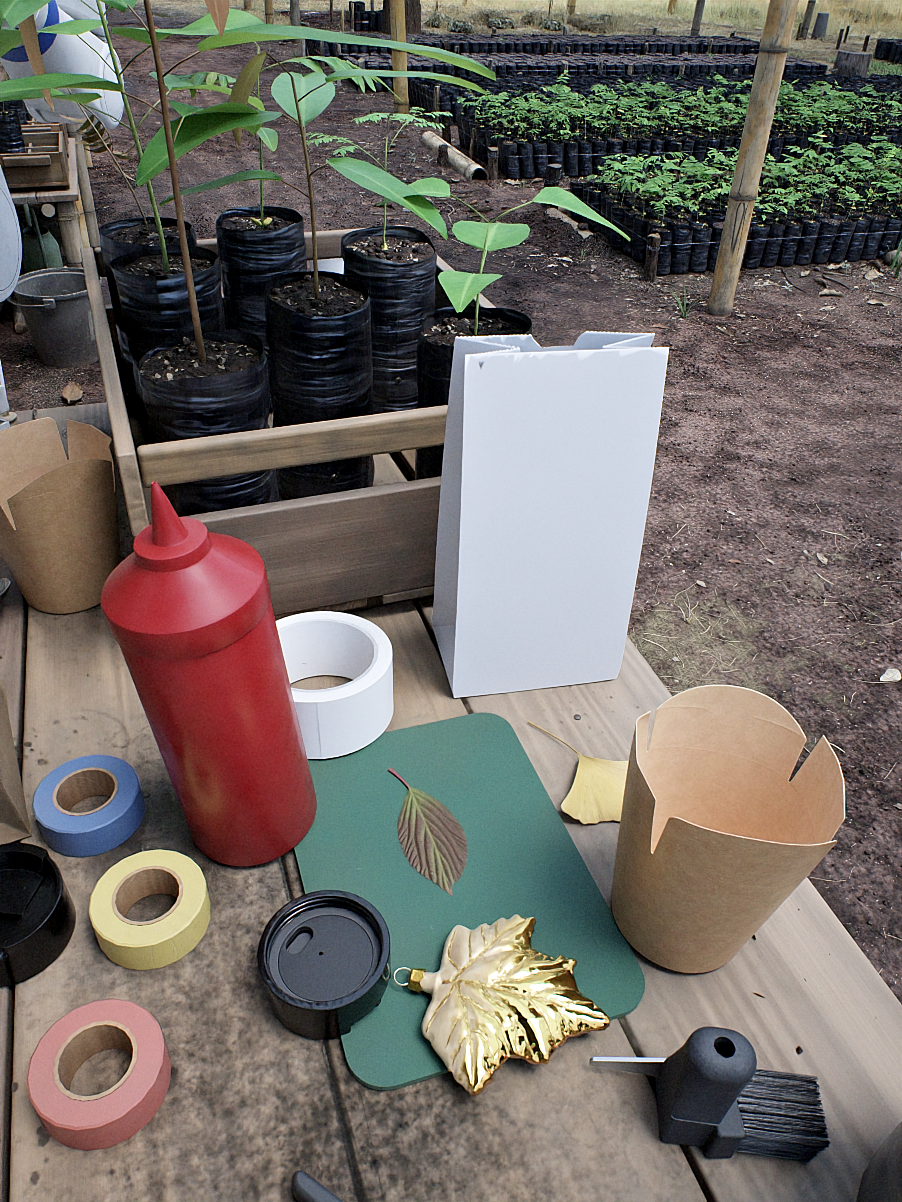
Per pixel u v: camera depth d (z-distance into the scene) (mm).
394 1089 444
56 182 2940
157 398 606
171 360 635
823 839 452
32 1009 469
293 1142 423
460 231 688
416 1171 415
